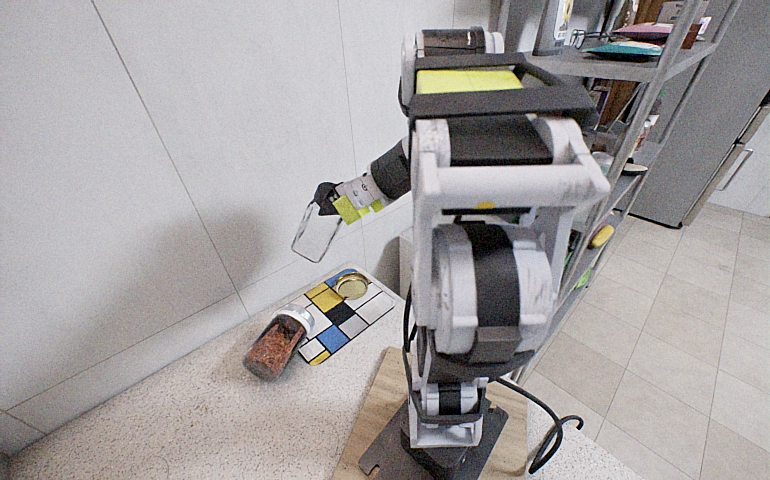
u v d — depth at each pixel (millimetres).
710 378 1328
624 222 2334
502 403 442
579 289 1578
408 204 811
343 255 714
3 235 320
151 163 383
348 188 297
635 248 2073
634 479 378
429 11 587
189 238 454
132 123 354
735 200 2450
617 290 1759
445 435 343
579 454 400
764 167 2262
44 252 348
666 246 2086
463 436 341
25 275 345
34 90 294
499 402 443
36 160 314
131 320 445
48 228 342
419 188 137
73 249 365
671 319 1587
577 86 150
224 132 426
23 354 374
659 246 2087
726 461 1081
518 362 171
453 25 648
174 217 427
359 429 417
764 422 1183
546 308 149
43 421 421
